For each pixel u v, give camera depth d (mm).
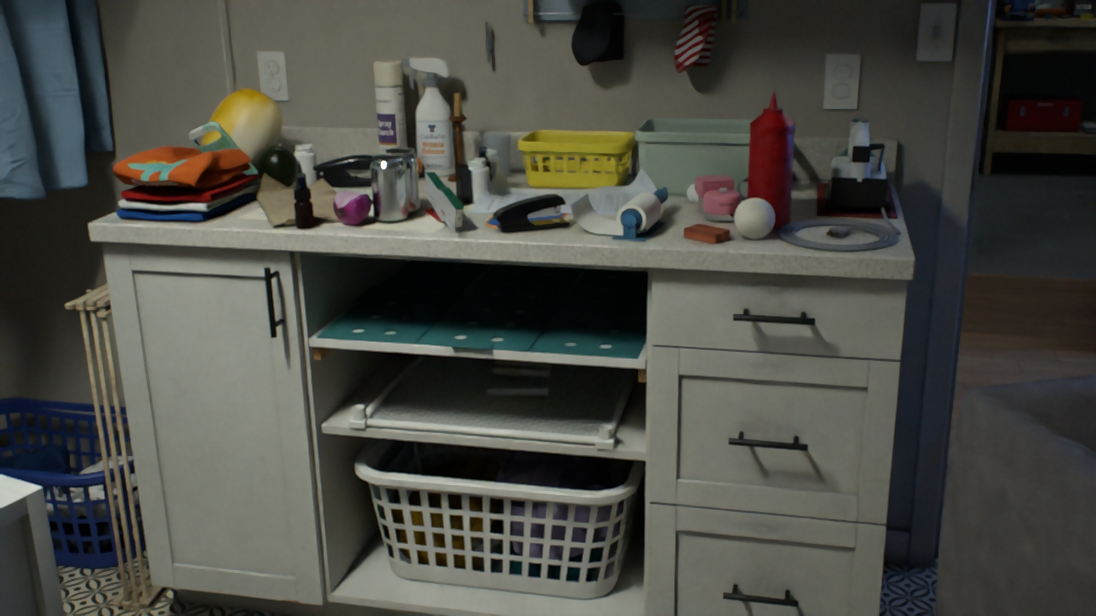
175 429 2310
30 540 1454
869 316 1901
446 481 2258
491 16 2482
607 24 2340
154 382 2286
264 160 2371
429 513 2320
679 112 2454
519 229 2036
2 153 2377
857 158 2069
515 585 2348
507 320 2251
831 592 2087
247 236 2095
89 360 2351
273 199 2312
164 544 2400
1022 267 4936
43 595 1476
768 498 2048
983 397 1767
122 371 2285
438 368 2549
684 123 2416
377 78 2480
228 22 2627
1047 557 1587
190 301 2206
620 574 2419
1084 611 1512
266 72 2639
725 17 2323
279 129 2465
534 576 2376
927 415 2525
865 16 2307
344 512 2416
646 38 2421
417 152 2519
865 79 2345
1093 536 1491
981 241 5354
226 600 2532
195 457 2321
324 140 2639
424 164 2516
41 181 2471
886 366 1921
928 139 2354
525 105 2527
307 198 2072
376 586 2392
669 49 2417
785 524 2056
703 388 2018
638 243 1951
